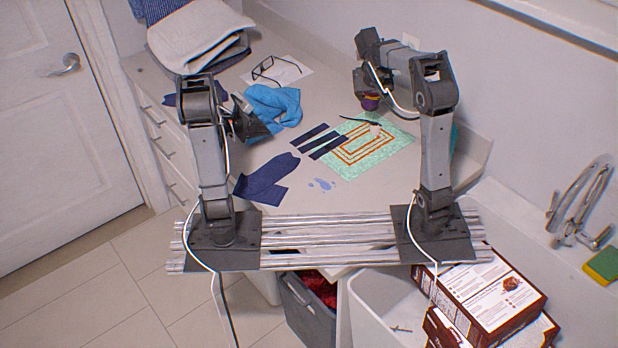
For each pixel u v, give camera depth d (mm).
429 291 1300
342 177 1460
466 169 1473
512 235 1370
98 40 1866
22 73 1855
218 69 1870
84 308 2187
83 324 2131
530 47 1190
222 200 1163
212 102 1020
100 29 1845
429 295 1311
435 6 1363
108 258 2380
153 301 2205
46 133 2050
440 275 1255
